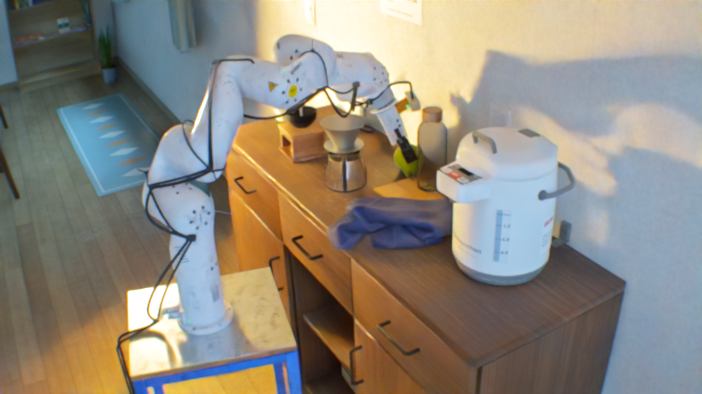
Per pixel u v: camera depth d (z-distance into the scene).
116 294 2.837
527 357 1.256
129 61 5.718
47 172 4.015
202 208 1.297
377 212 1.567
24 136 4.608
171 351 1.357
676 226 1.210
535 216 1.283
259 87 1.313
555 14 1.350
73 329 2.617
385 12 1.924
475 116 1.691
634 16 1.169
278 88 1.293
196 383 2.338
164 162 1.360
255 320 1.446
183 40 3.396
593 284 1.348
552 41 1.381
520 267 1.331
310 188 1.786
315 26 2.345
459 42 1.665
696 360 1.227
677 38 1.096
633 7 1.165
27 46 5.670
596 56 1.284
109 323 2.654
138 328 1.415
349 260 1.539
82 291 2.860
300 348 2.106
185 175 1.301
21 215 3.518
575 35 1.318
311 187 1.791
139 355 1.346
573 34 1.322
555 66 1.395
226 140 1.308
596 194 1.387
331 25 2.239
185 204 1.282
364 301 1.524
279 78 1.293
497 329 1.241
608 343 1.412
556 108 1.428
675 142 1.165
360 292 1.531
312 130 1.923
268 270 1.617
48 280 2.940
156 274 2.971
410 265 1.447
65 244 3.226
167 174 1.371
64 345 2.524
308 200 1.727
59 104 5.197
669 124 1.167
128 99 5.156
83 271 3.004
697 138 1.116
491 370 1.209
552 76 1.411
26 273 2.994
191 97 4.085
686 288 1.219
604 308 1.340
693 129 1.119
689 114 1.119
